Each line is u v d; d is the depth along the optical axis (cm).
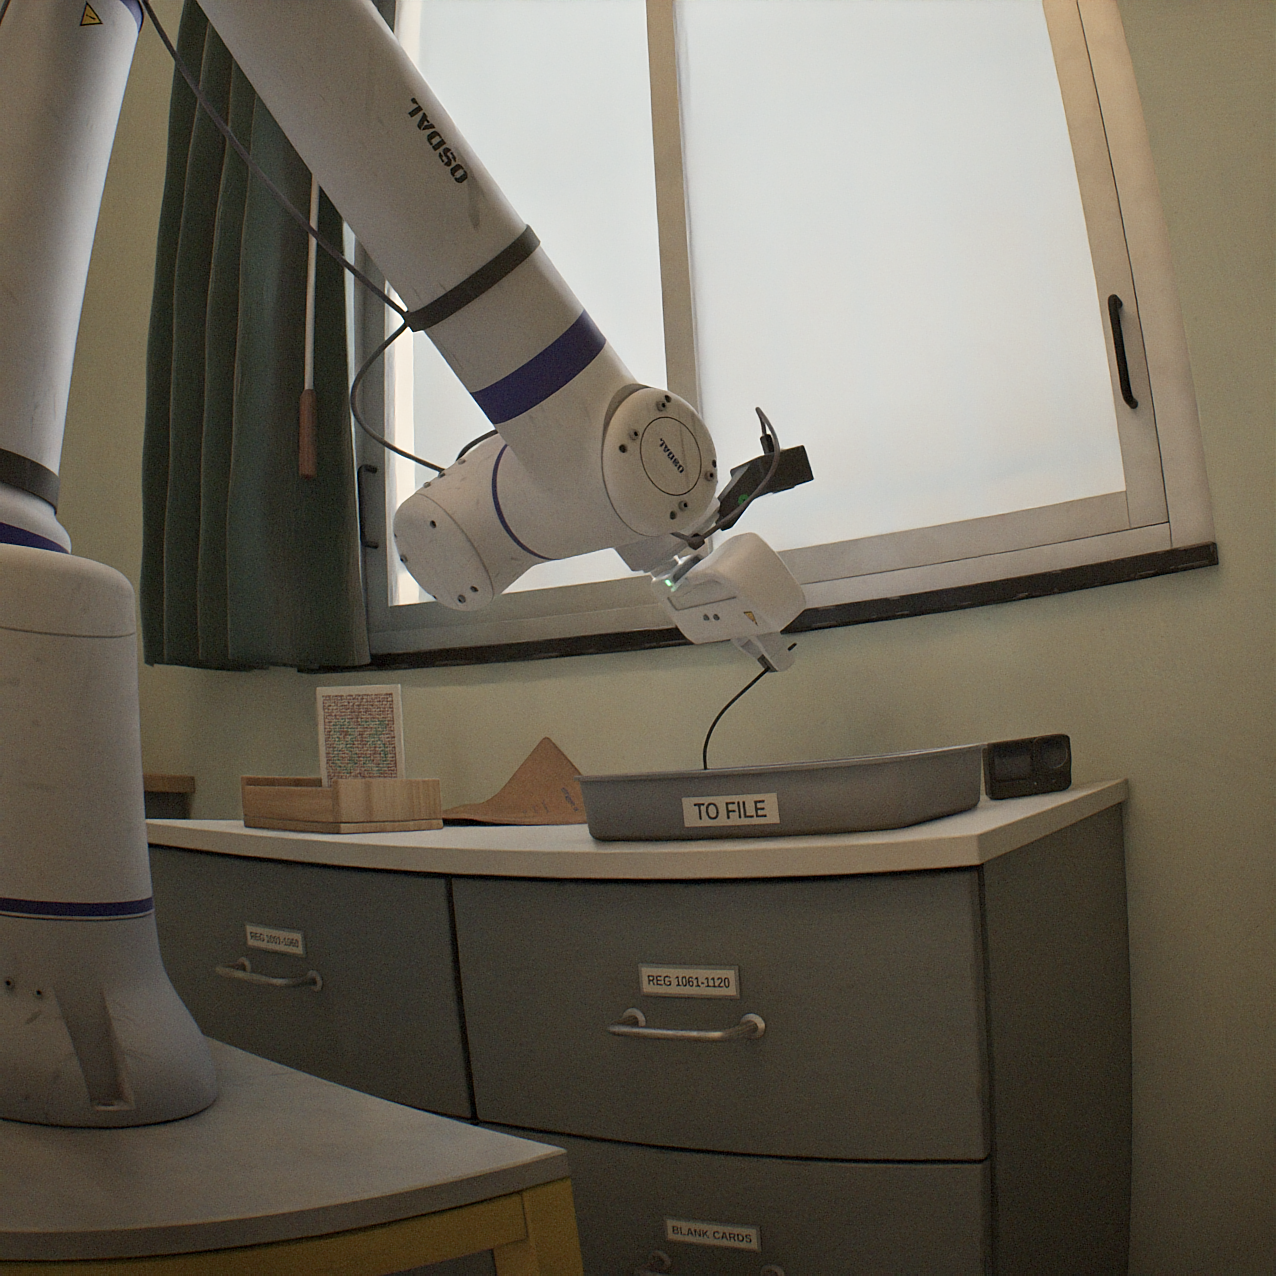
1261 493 112.6
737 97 156.8
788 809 88.0
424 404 171.7
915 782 87.1
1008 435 130.9
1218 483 114.8
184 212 168.2
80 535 189.9
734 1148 74.5
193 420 160.5
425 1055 87.3
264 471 151.9
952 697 121.4
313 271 161.0
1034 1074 77.1
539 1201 46.9
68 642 54.4
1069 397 128.9
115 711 56.3
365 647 150.3
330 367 164.7
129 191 204.7
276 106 84.3
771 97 154.5
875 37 150.0
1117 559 115.9
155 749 170.6
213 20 83.3
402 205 84.7
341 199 85.8
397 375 175.3
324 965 93.9
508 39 181.5
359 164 84.0
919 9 148.2
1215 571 112.8
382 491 170.3
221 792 162.4
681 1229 73.9
